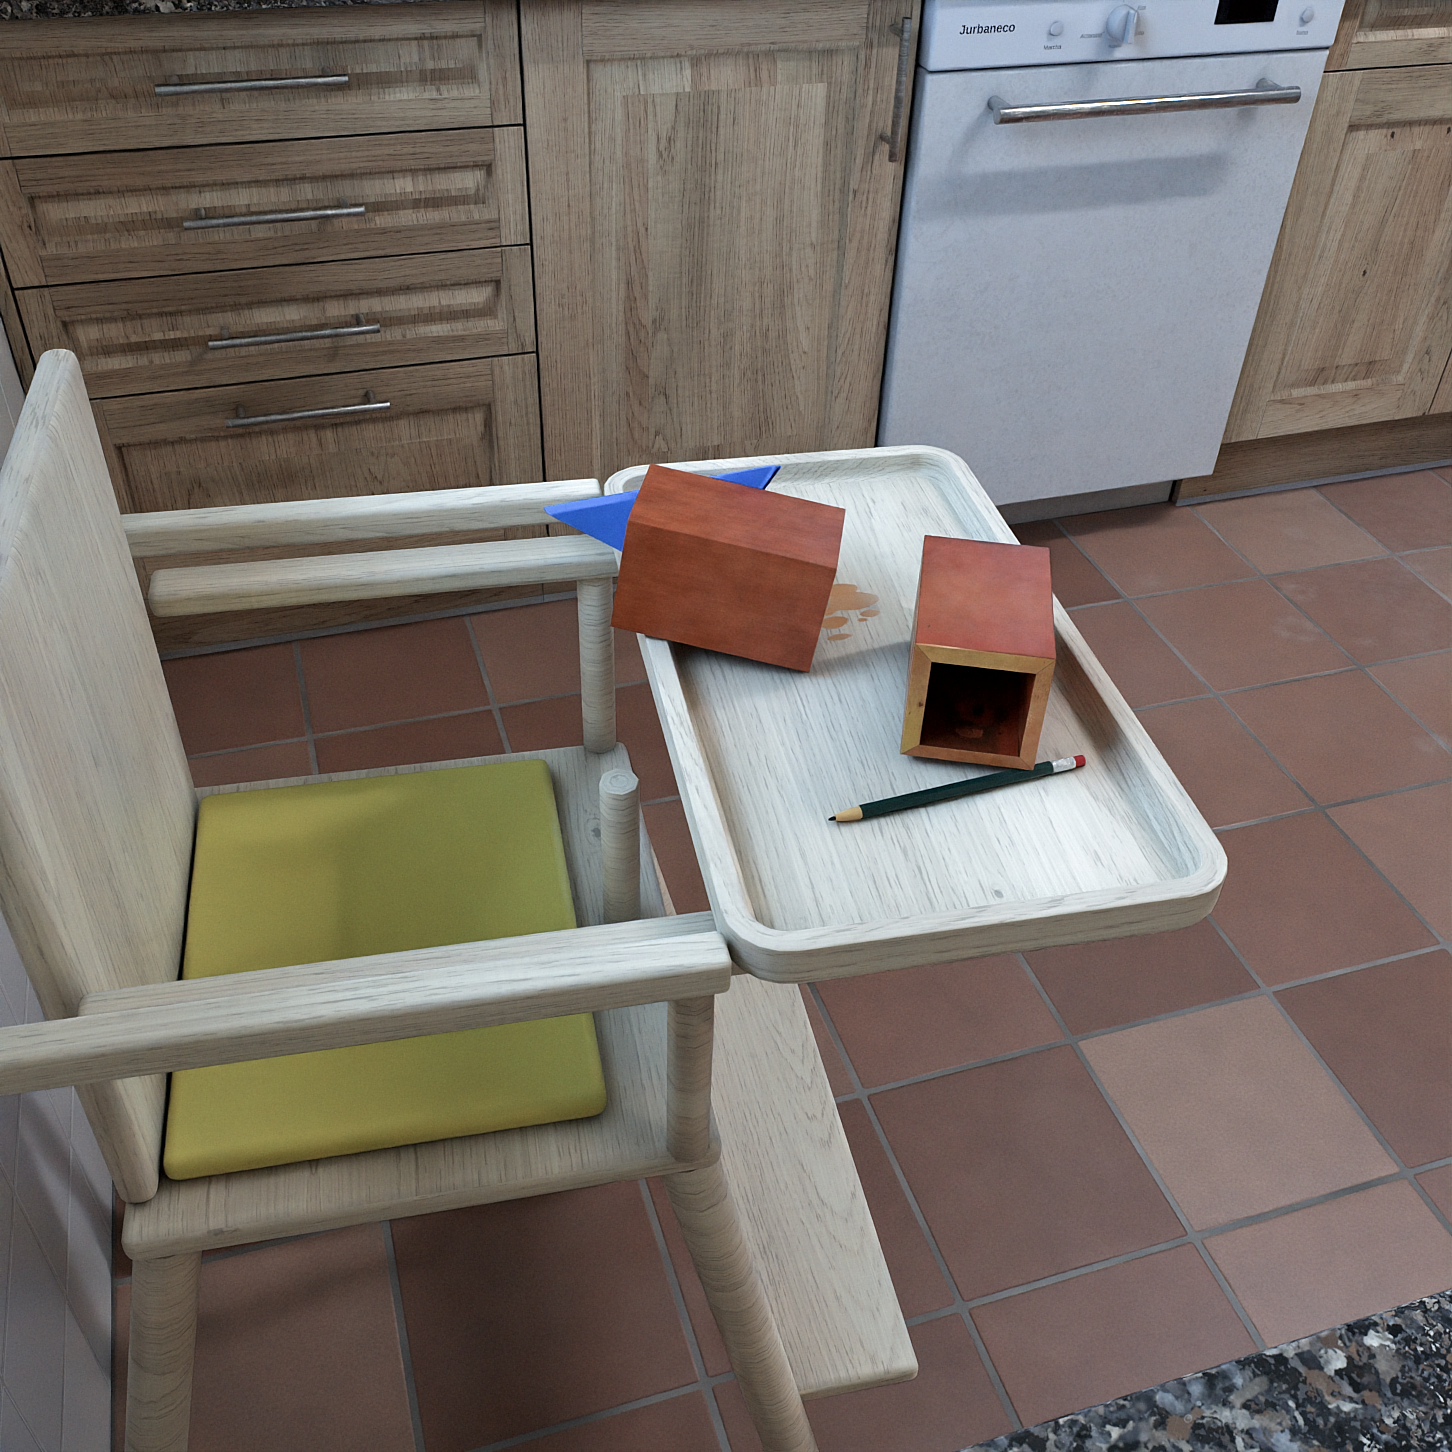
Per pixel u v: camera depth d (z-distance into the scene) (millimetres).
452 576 931
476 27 1630
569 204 1786
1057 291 2061
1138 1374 1310
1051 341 2111
